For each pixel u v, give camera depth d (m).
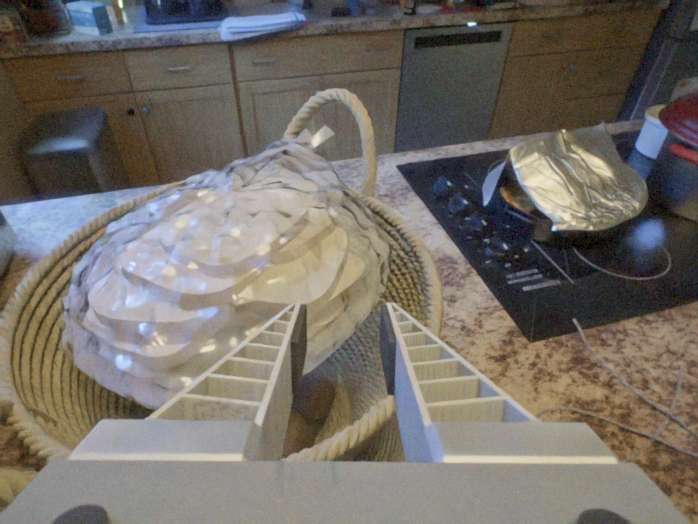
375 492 0.055
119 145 2.123
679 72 2.577
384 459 0.499
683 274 0.731
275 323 0.140
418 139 2.560
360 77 2.232
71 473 0.058
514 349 0.620
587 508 0.053
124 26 1.970
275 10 2.340
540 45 2.394
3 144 1.678
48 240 0.806
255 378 0.112
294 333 0.134
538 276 0.726
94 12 1.800
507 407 0.093
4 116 1.726
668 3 2.419
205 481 0.057
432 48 2.245
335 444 0.276
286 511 0.052
